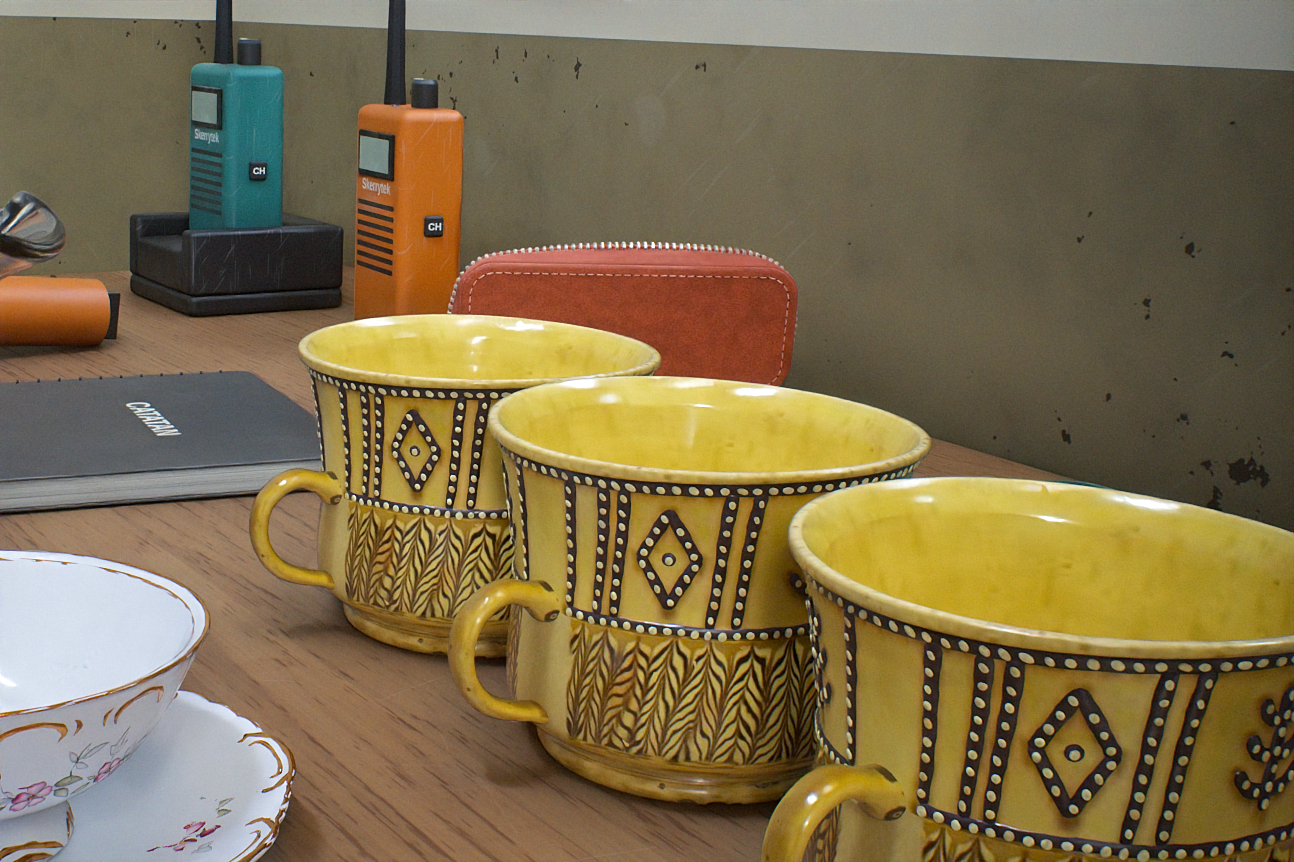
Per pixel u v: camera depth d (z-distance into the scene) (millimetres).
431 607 451
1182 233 624
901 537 345
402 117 855
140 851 337
